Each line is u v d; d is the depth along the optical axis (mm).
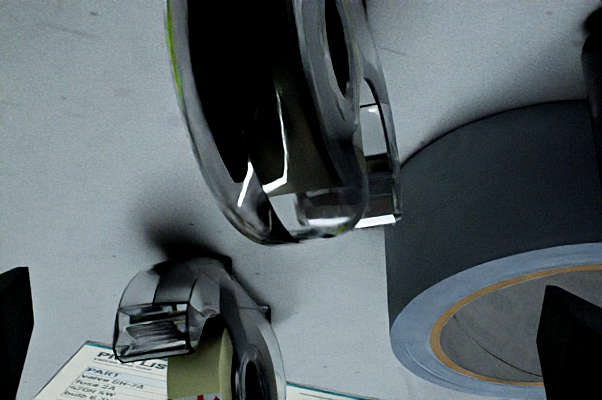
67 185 344
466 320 366
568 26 281
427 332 331
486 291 308
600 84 266
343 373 476
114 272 394
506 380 364
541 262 294
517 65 294
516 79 300
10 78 297
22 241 374
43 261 387
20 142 324
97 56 290
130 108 310
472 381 365
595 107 265
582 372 144
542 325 164
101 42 285
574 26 281
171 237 373
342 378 481
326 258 387
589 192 292
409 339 335
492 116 313
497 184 302
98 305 417
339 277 399
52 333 439
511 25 280
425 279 308
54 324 432
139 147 326
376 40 285
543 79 300
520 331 374
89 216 360
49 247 378
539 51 289
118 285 403
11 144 324
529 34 283
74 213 359
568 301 154
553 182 295
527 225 292
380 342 449
